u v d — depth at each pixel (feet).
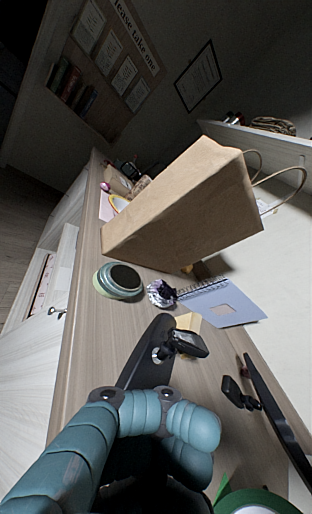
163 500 0.166
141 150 4.806
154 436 0.198
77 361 0.573
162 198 0.866
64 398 0.490
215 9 2.900
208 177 0.677
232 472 0.734
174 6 2.796
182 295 1.388
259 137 1.800
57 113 3.729
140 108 3.819
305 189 1.802
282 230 1.851
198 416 0.185
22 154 4.318
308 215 1.739
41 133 3.999
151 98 3.809
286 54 3.026
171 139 4.693
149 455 0.185
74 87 3.271
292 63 2.826
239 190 0.782
